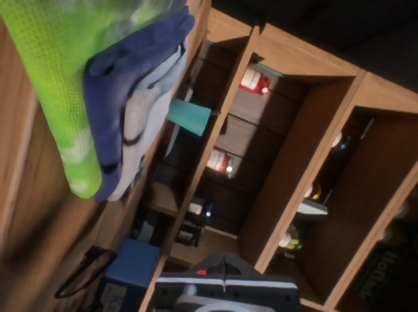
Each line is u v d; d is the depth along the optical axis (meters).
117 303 0.434
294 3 1.719
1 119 0.088
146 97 0.127
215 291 0.103
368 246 0.589
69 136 0.100
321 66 0.499
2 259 0.107
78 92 0.092
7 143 0.090
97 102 0.091
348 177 0.713
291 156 0.623
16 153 0.092
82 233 0.206
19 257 0.121
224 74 0.669
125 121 0.137
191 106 0.427
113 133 0.115
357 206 0.640
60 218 0.149
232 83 0.499
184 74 0.471
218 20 0.476
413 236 0.821
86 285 0.244
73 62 0.083
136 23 0.126
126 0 0.097
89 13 0.081
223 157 0.596
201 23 0.432
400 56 1.415
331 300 0.628
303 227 0.815
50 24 0.068
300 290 0.653
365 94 0.561
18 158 0.092
